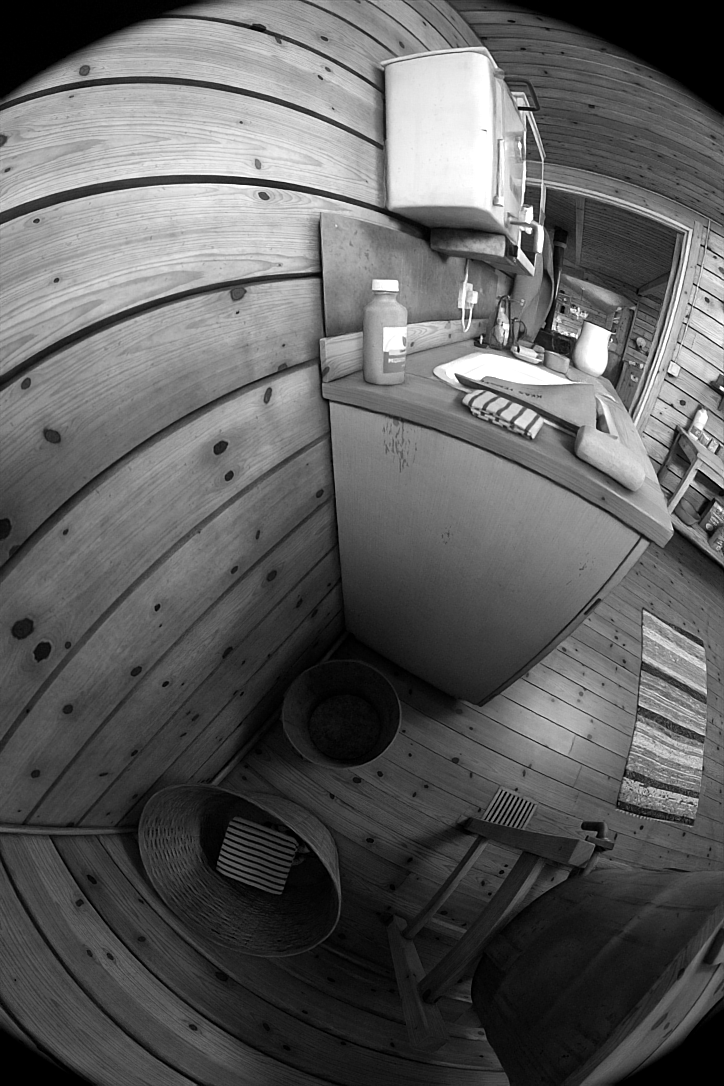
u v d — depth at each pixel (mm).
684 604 1043
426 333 529
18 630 180
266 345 309
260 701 769
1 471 127
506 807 663
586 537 320
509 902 242
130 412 221
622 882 144
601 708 818
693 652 855
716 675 740
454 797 715
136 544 299
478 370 569
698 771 496
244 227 172
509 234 278
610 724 769
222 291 216
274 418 392
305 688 781
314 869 575
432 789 740
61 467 182
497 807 671
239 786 744
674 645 905
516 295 856
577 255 1754
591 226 888
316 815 697
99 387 178
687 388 842
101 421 198
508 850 566
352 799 732
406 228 323
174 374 238
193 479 332
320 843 445
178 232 131
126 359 185
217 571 441
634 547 276
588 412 407
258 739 838
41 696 217
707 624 935
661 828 422
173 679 442
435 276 447
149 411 238
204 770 655
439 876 544
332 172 165
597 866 237
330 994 186
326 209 212
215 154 79
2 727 160
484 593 515
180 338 218
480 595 524
